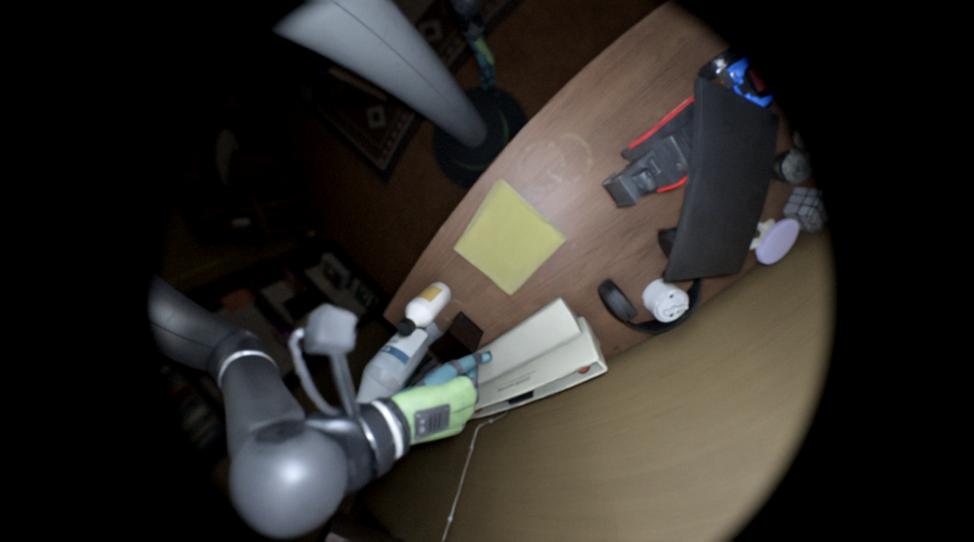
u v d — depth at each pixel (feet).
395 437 0.396
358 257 4.610
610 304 0.841
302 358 2.943
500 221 0.958
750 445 0.350
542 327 1.118
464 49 2.058
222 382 0.373
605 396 1.097
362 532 0.686
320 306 3.565
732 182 0.418
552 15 1.563
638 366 1.060
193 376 1.308
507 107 2.374
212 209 2.159
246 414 0.239
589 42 1.693
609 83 0.555
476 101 2.187
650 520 0.436
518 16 1.657
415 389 0.547
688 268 0.604
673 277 0.625
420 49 0.755
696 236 0.535
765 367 0.459
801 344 0.352
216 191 2.282
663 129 0.440
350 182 3.617
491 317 1.294
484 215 0.958
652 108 0.556
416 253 4.161
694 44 0.335
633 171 0.540
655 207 0.758
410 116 2.758
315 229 4.392
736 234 0.516
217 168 2.083
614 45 0.459
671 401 0.754
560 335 1.034
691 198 0.469
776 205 0.515
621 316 0.835
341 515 0.785
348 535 0.544
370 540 0.624
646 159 0.505
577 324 0.988
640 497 0.538
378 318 5.242
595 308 1.092
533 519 0.763
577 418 1.131
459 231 1.047
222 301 2.100
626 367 1.128
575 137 0.708
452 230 1.053
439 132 2.734
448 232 1.064
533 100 2.351
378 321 5.188
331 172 3.568
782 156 0.356
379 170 3.363
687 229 0.524
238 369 0.399
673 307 0.804
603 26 1.494
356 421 0.346
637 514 0.489
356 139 3.096
